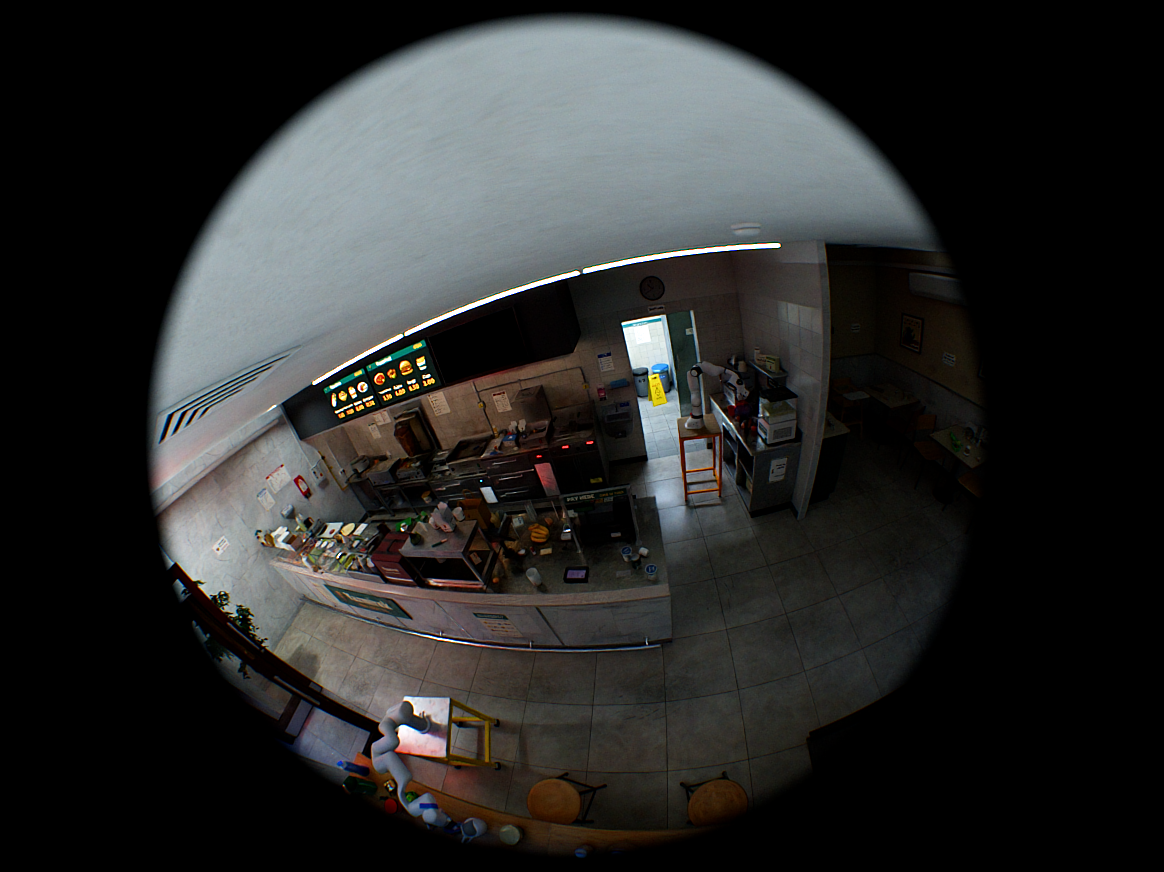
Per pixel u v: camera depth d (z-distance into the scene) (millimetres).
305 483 3791
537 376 4042
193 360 186
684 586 2523
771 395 2425
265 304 218
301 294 266
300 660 2223
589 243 847
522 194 278
